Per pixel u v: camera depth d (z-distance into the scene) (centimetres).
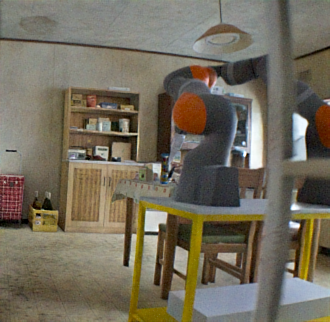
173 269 169.1
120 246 283.4
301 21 246.3
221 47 215.6
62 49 377.0
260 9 241.7
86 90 355.9
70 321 140.8
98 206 332.5
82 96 375.7
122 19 301.1
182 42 340.3
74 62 377.1
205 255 188.9
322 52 293.1
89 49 377.7
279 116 34.8
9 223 368.1
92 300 164.9
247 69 139.2
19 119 374.6
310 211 97.5
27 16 312.1
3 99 374.5
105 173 333.5
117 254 256.7
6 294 168.7
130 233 225.1
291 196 34.0
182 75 139.0
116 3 270.5
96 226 332.5
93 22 314.4
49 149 374.9
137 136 350.9
